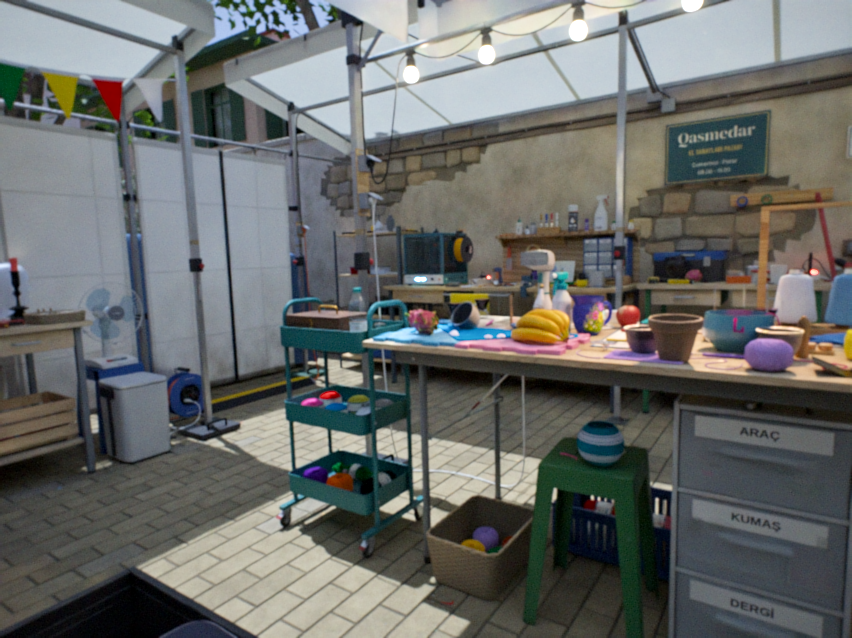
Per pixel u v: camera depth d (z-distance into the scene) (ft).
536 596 4.792
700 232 11.889
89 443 8.599
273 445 9.700
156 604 2.060
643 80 11.773
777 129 10.917
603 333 5.580
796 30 9.670
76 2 8.433
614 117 12.573
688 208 12.019
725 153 11.386
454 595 5.282
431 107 13.974
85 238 10.591
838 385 3.343
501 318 7.128
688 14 9.566
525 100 13.152
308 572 5.761
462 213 15.215
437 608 5.093
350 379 14.792
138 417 8.997
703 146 11.599
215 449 9.590
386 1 6.641
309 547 6.240
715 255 10.818
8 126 9.492
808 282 5.082
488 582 5.108
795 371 3.660
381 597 5.283
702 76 11.330
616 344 4.849
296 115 14.877
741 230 11.467
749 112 11.137
